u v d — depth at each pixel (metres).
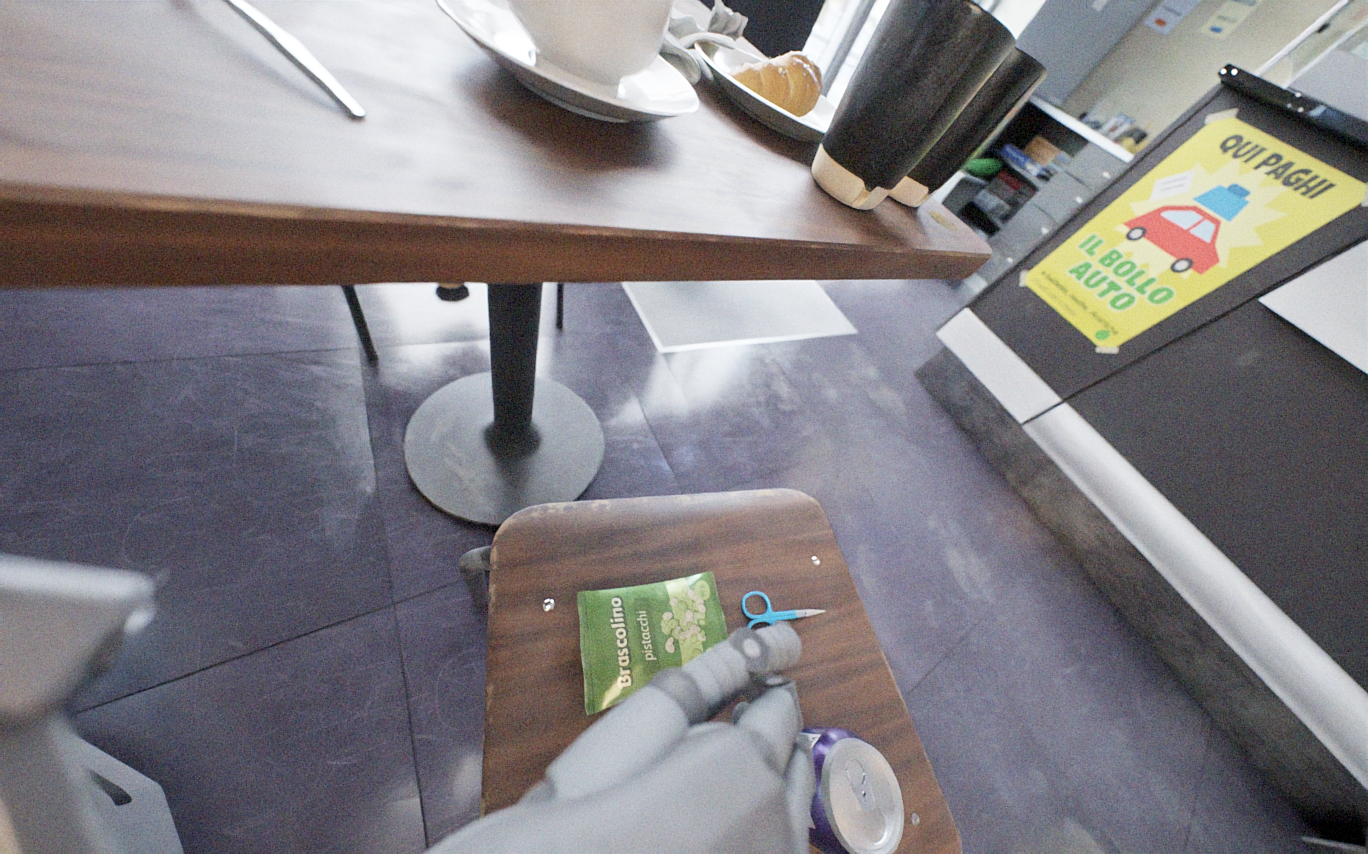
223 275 0.111
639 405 1.087
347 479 0.734
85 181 0.089
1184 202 1.001
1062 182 2.244
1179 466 1.096
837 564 0.465
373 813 0.525
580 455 0.908
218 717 0.524
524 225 0.140
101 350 0.710
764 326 1.536
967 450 1.553
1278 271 0.912
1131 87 2.219
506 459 0.829
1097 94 2.327
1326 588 0.942
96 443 0.636
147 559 0.583
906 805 0.346
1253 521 1.011
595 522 0.390
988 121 0.287
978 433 1.578
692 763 0.103
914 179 0.324
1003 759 0.883
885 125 0.239
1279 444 0.957
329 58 0.153
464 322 1.032
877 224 0.286
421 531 0.729
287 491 0.690
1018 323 1.327
